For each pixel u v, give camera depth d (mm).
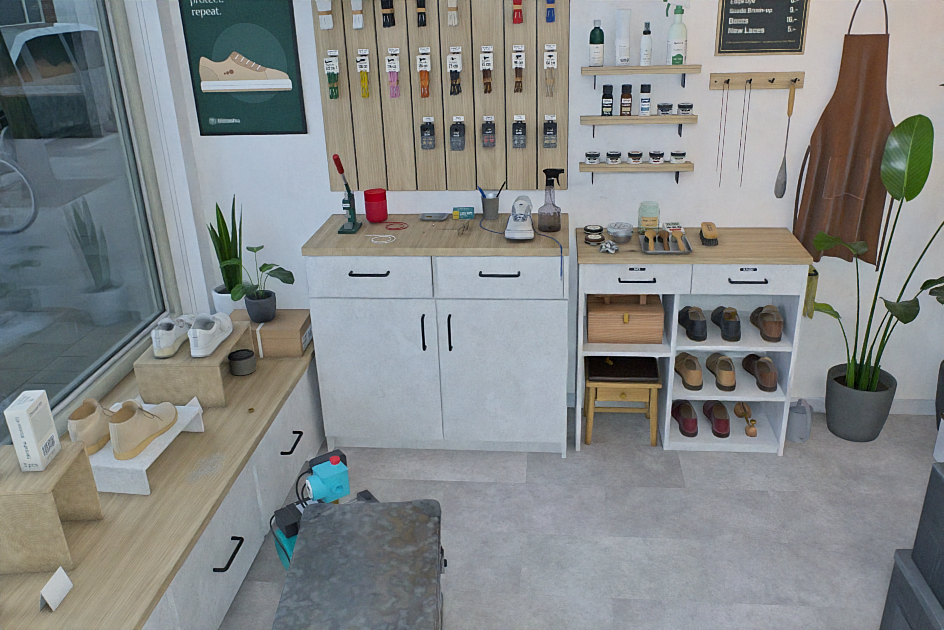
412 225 3183
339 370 3170
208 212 3433
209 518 2260
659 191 3202
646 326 3128
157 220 3293
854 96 2919
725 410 3421
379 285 3008
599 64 2959
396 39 3053
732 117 3061
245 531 2528
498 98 3101
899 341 3348
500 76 3068
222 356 2788
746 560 2656
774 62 2968
